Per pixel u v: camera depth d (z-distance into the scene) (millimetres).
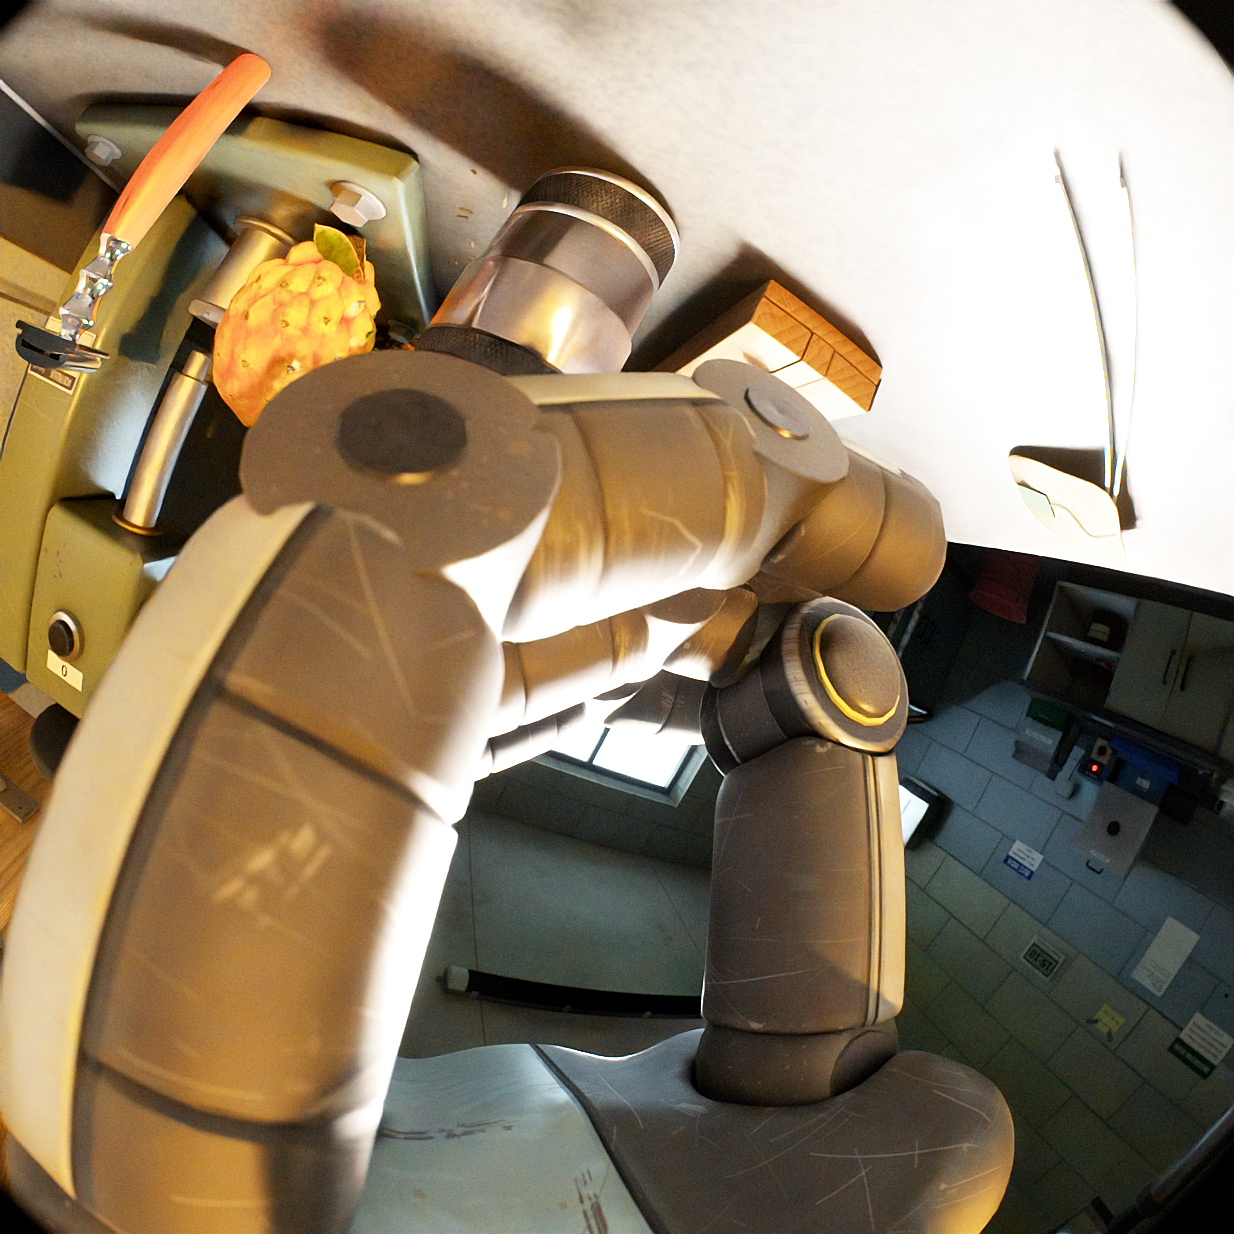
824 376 139
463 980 1382
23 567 148
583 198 107
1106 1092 599
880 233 88
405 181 124
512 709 64
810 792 63
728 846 68
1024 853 1706
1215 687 808
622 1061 64
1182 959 677
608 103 82
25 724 213
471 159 120
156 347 189
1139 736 1087
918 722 1480
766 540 57
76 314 74
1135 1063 576
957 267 82
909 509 57
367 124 107
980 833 1998
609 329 119
